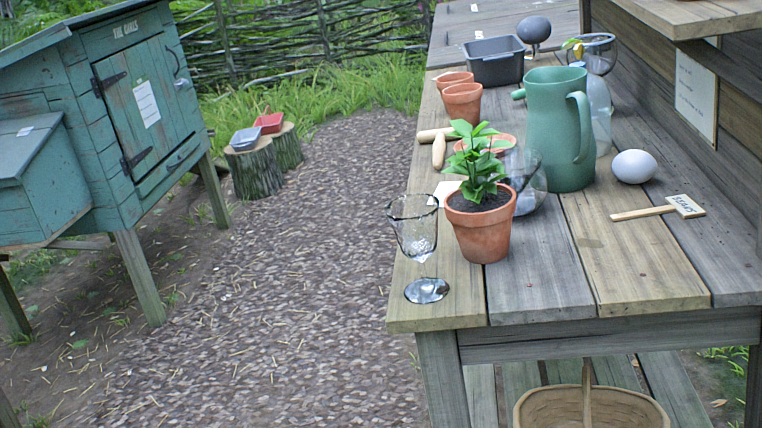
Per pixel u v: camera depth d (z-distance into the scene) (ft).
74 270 10.956
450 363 3.207
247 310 8.751
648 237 3.282
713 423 5.627
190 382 7.517
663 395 4.586
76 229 8.261
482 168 3.188
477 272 3.268
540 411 4.452
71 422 7.241
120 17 8.559
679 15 2.431
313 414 6.642
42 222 7.081
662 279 2.933
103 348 8.536
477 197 3.193
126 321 9.077
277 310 8.611
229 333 8.318
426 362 3.221
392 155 13.280
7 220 7.004
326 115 17.007
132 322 9.021
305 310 8.482
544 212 3.735
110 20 8.312
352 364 7.274
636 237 3.303
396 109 16.186
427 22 18.177
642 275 2.983
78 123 7.618
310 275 9.321
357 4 26.187
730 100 3.272
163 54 9.518
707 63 2.517
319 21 18.647
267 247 10.420
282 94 18.509
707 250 3.082
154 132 8.980
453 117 5.329
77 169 7.796
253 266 9.897
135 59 8.705
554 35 8.507
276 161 12.595
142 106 8.738
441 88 5.638
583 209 3.682
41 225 7.060
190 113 10.171
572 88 3.673
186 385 7.478
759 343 3.038
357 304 8.387
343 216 10.980
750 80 2.527
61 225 7.386
